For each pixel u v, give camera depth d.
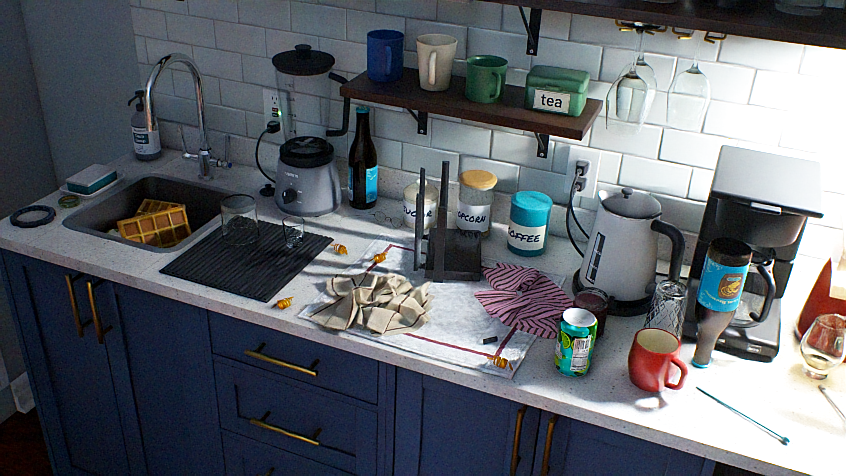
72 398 2.086
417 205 1.666
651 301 1.672
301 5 1.944
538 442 1.524
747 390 1.469
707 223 1.646
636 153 1.783
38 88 2.427
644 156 1.780
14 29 2.305
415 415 1.618
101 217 2.019
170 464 2.046
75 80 2.354
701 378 1.494
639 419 1.391
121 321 1.861
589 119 1.651
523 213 1.796
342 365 1.636
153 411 1.973
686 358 1.544
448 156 1.971
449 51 1.714
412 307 1.615
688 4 1.482
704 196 1.766
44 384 2.093
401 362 1.532
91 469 2.204
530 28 1.745
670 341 1.464
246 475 1.942
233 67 2.103
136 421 2.006
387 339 1.555
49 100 2.432
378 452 1.707
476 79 1.685
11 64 2.322
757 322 1.523
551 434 1.446
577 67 1.749
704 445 1.348
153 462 2.072
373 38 1.760
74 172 2.530
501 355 1.525
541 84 1.648
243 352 1.735
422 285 1.663
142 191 2.142
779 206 1.409
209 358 1.785
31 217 1.927
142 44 2.186
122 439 2.066
